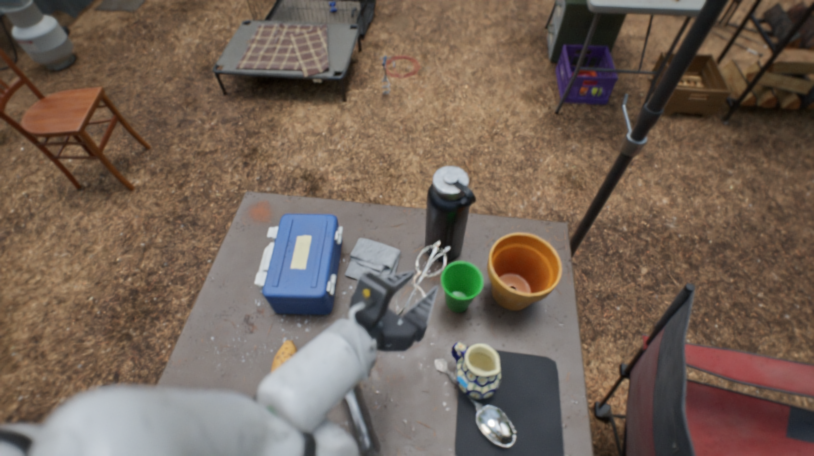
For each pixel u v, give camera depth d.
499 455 0.723
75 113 2.145
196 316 0.898
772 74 2.442
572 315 0.871
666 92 0.804
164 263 2.138
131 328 1.936
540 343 0.839
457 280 0.873
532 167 2.438
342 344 0.477
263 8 3.421
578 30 2.801
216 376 0.822
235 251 0.992
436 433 0.750
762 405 1.282
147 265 2.134
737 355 1.184
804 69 2.545
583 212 2.237
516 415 0.759
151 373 1.812
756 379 1.144
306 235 0.902
